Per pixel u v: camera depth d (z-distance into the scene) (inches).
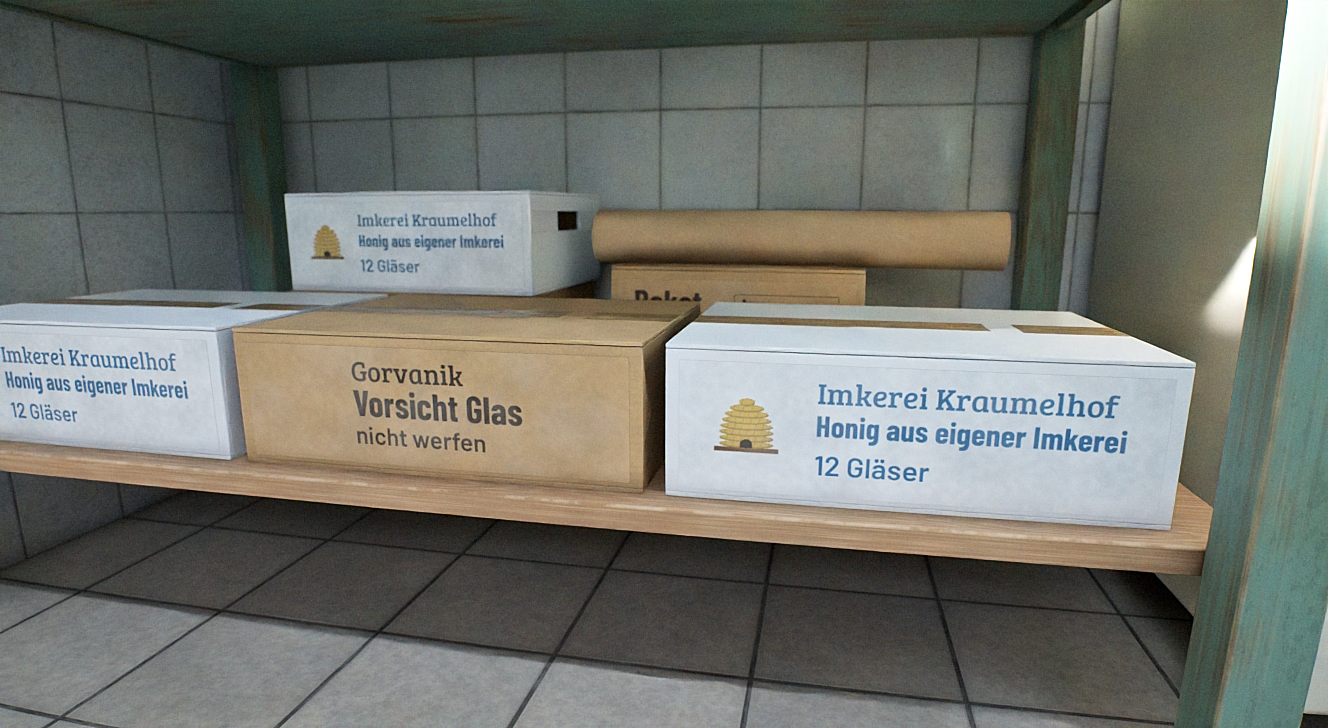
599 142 46.46
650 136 45.77
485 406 24.85
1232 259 27.03
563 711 27.11
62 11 33.49
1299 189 16.54
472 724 26.35
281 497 25.95
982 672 29.37
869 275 44.88
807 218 36.31
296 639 31.52
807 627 32.73
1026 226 39.84
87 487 41.62
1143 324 34.51
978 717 26.70
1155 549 20.47
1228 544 18.84
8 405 29.08
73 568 37.51
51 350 28.07
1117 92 38.68
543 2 33.34
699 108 44.87
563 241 39.71
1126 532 21.27
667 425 23.73
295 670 29.35
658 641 31.66
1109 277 38.94
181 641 31.21
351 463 26.36
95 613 33.27
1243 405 18.48
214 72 49.12
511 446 24.95
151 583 36.11
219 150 49.93
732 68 44.03
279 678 28.82
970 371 21.57
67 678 28.49
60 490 40.05
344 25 37.12
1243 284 26.24
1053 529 21.52
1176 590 30.06
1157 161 33.65
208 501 46.61
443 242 36.70
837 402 22.51
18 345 28.36
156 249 45.47
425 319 28.29
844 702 27.62
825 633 32.25
